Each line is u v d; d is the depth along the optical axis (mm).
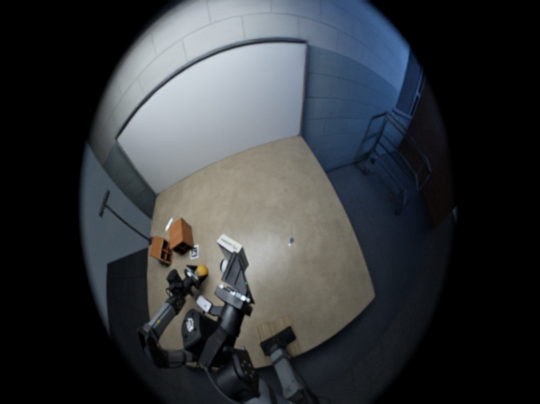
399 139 1700
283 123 971
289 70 638
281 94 772
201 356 117
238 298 211
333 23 343
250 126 906
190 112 636
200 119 708
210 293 574
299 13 323
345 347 744
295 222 729
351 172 1769
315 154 1442
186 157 867
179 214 821
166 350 187
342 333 838
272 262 639
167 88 431
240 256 310
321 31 421
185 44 314
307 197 797
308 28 414
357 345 707
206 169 1004
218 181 923
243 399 80
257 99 758
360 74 676
